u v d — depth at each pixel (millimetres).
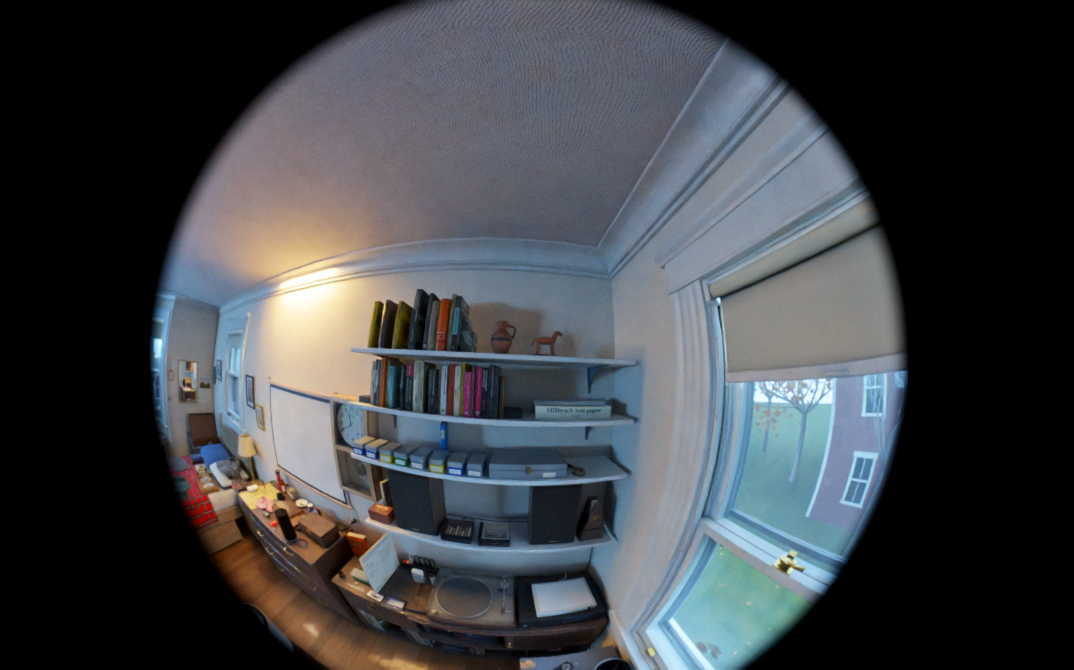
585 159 469
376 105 182
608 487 941
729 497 362
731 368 365
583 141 399
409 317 843
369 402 737
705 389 427
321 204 464
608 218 747
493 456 800
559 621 468
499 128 366
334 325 961
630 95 206
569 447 988
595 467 837
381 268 990
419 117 278
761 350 275
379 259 974
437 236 902
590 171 516
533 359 761
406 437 937
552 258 1044
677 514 419
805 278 140
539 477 733
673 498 460
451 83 192
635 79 151
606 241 893
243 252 384
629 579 507
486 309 1032
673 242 502
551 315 1050
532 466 735
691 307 488
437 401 741
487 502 929
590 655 250
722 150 210
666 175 427
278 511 405
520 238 952
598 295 1080
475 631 396
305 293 960
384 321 747
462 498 922
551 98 262
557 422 743
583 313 1063
